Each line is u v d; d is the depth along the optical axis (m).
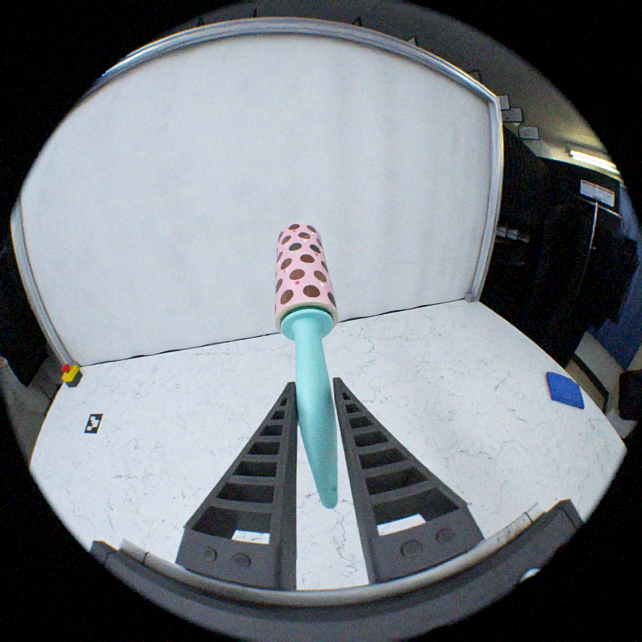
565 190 0.700
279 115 0.335
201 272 0.493
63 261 0.283
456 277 0.758
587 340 1.136
